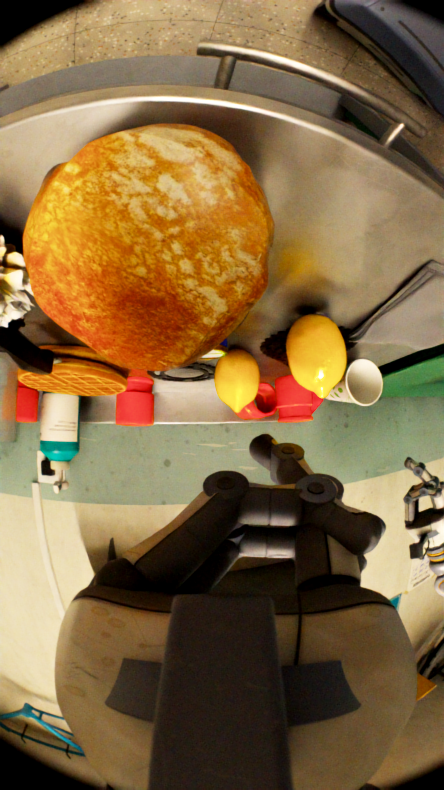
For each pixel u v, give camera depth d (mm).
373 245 130
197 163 51
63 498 485
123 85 68
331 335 195
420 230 108
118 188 52
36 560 417
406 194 84
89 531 486
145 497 545
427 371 399
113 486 529
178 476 577
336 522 71
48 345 246
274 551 87
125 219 59
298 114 57
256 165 80
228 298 82
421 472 315
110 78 189
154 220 61
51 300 72
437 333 232
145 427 579
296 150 71
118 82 209
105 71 161
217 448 615
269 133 63
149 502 545
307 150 71
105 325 83
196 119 55
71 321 79
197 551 62
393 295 187
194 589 66
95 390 362
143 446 569
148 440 575
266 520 81
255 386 294
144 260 69
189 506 78
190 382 504
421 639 655
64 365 244
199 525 68
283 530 91
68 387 330
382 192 87
